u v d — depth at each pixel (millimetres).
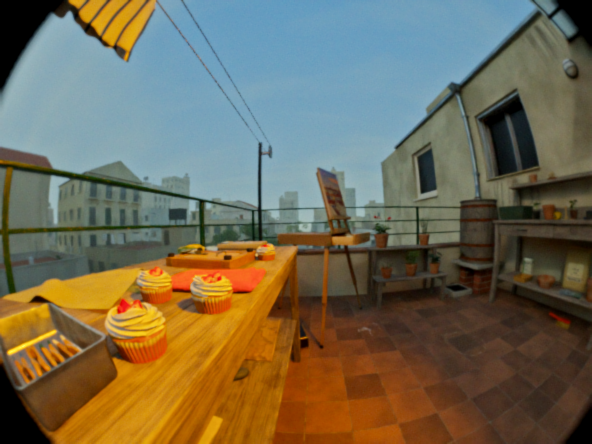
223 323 230
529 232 1039
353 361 1084
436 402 601
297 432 562
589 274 457
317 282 2352
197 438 104
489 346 864
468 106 2061
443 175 3113
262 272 485
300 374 984
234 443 292
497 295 1582
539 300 1078
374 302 2043
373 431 530
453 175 2809
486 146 1998
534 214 1046
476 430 331
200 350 164
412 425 510
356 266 2333
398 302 1966
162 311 238
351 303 2071
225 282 277
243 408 432
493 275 1487
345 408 698
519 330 862
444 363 876
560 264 860
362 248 2400
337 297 2281
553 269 949
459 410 492
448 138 2776
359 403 720
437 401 605
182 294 321
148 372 110
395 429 514
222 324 227
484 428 316
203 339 185
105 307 198
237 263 568
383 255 2319
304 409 706
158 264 573
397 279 1839
